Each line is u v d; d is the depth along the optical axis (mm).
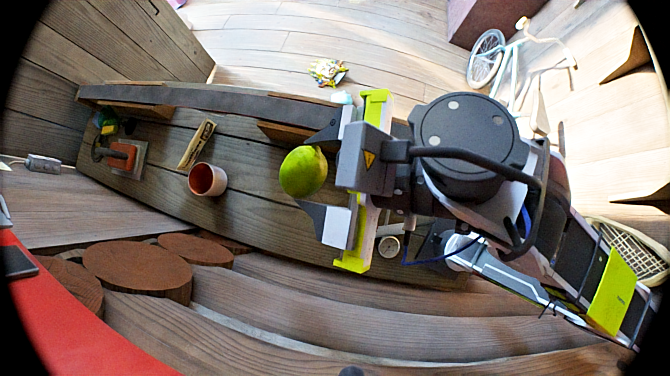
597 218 449
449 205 126
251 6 1501
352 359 244
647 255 275
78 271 137
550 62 777
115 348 73
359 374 82
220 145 553
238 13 1494
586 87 560
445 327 313
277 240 534
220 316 262
